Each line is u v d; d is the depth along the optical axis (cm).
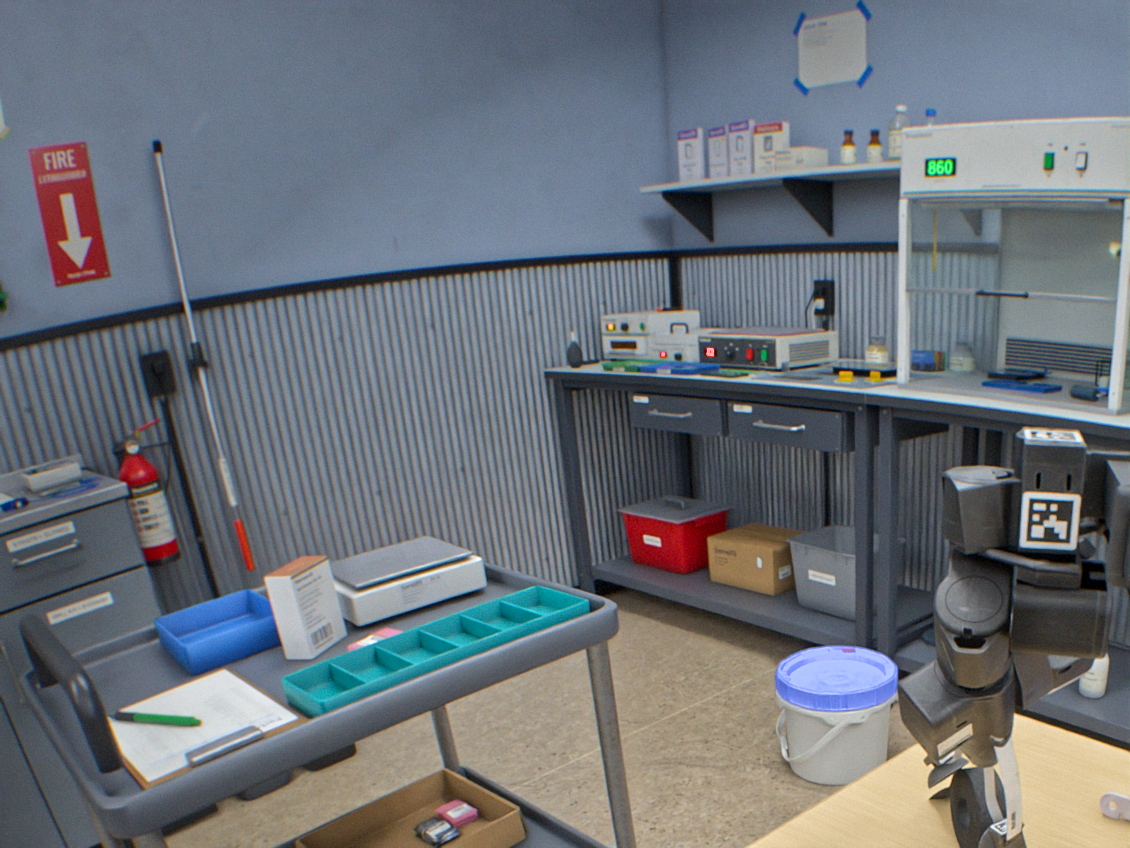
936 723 57.0
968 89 238.7
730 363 278.6
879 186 271.2
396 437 281.5
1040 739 99.9
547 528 339.9
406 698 84.2
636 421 291.2
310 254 238.6
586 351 322.3
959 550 53.0
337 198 237.1
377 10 218.8
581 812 233.3
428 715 281.7
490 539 322.9
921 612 301.4
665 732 269.1
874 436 254.4
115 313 205.0
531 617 99.5
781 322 317.0
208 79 195.4
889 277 282.8
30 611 176.9
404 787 134.5
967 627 51.1
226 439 240.6
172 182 201.3
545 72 266.0
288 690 84.9
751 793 240.4
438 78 242.0
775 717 276.5
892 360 296.7
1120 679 258.2
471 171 263.9
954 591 52.1
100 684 93.3
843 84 260.6
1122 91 214.4
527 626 95.4
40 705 83.9
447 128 251.7
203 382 225.4
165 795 69.3
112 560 187.7
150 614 199.0
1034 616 49.5
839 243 286.3
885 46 246.3
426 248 264.5
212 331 225.2
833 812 87.8
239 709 84.9
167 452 229.4
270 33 201.0
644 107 298.5
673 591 323.2
